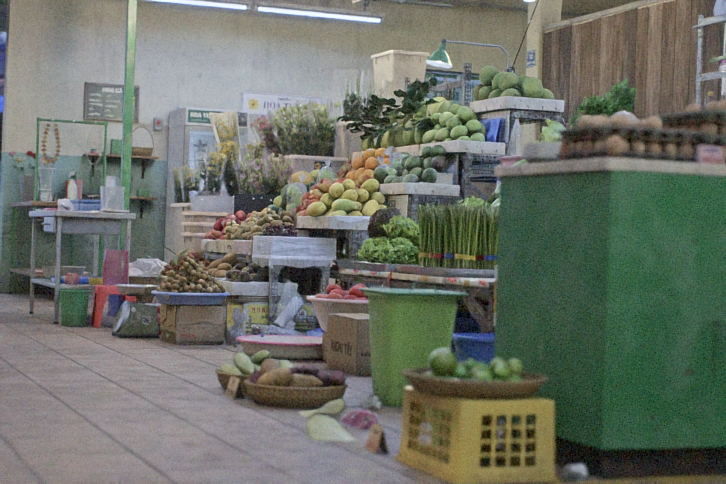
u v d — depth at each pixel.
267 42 13.362
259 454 3.816
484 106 8.275
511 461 3.787
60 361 6.279
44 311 10.001
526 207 4.002
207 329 7.502
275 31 13.389
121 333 7.803
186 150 12.437
